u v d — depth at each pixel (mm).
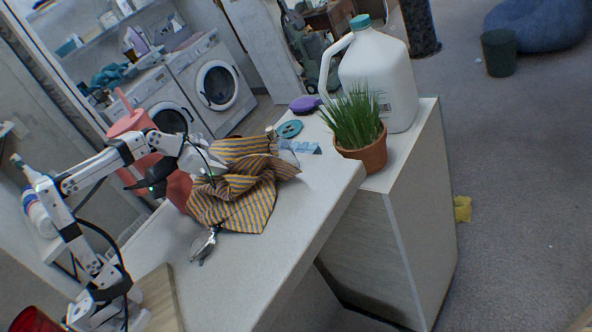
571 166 1338
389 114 712
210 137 2852
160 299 492
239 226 559
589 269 1001
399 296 957
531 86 1845
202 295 488
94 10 2565
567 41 1806
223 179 631
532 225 1238
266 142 627
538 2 2071
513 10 2269
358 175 569
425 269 895
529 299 1041
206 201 627
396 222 679
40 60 1326
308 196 560
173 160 510
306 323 1025
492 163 1564
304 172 613
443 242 1006
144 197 2074
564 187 1284
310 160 633
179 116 2609
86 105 1525
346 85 716
